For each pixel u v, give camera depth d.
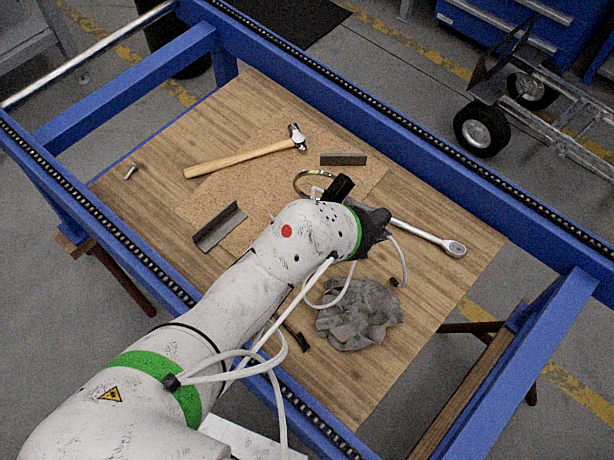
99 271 2.048
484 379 1.313
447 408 1.391
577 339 1.924
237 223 1.253
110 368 0.535
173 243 1.231
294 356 1.095
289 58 1.418
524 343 1.065
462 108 2.279
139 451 0.441
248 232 1.245
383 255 1.220
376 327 1.089
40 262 2.066
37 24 2.297
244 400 1.801
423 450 1.337
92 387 0.501
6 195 2.228
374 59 2.681
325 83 1.371
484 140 2.275
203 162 1.355
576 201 2.241
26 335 1.911
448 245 1.215
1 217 2.171
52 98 2.521
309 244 0.778
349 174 1.336
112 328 1.929
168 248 1.224
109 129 2.423
